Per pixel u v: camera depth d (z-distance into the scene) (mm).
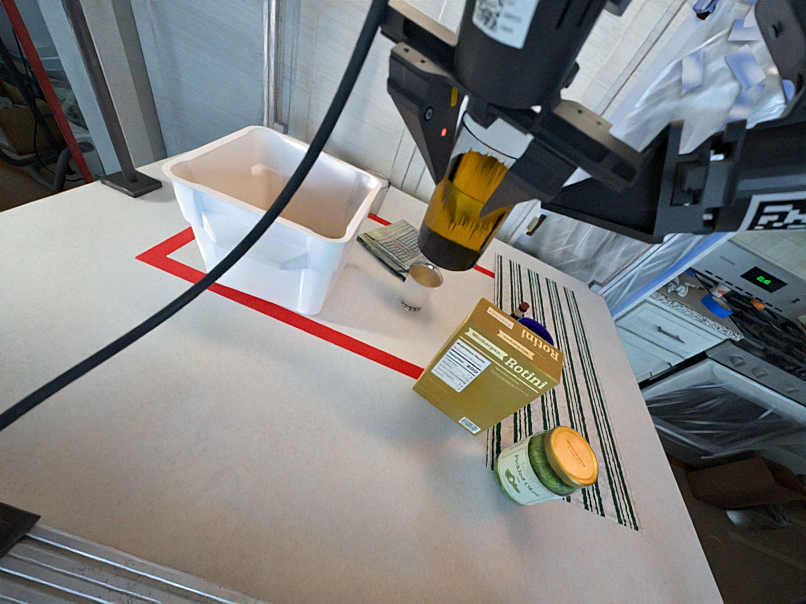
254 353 414
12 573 219
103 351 169
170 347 378
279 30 711
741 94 692
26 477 264
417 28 163
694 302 1218
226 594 250
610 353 759
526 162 158
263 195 535
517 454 387
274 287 439
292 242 366
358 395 431
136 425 316
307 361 436
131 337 174
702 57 694
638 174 139
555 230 1054
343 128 1000
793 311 1610
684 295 1205
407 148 992
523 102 136
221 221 354
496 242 932
